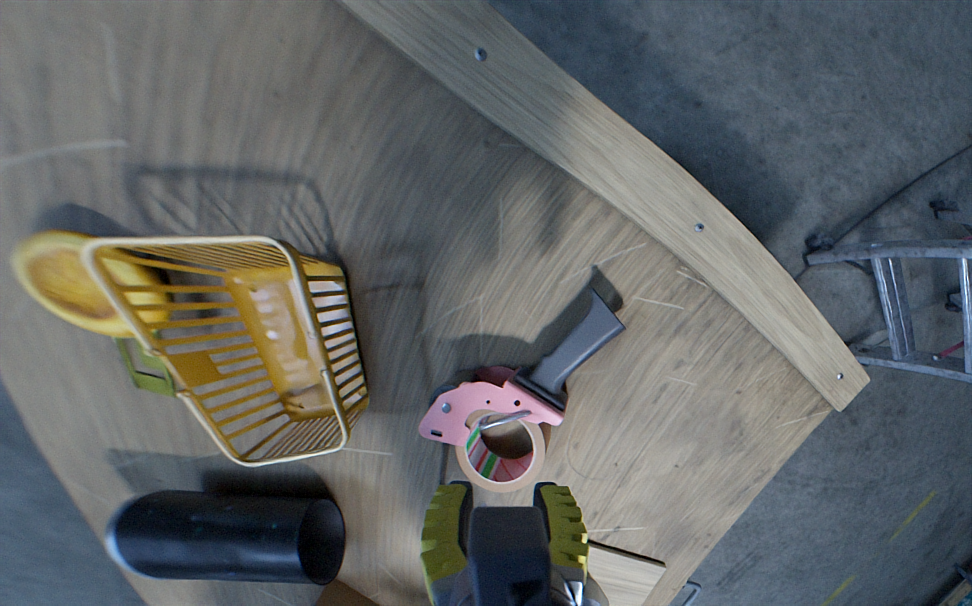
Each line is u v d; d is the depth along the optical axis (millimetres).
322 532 136
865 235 910
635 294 262
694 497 474
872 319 1179
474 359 202
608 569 455
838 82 433
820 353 401
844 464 1668
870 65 393
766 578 1967
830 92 459
